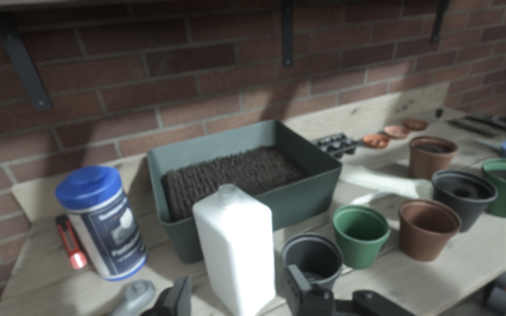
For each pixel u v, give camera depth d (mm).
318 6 712
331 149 766
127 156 676
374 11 789
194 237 456
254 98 751
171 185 619
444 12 902
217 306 424
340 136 846
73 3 398
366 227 491
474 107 1218
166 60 618
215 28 632
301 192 513
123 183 676
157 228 586
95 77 576
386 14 810
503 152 601
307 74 787
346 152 803
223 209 337
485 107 1256
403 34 870
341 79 846
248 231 321
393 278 444
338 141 803
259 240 343
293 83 781
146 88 626
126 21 556
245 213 336
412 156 651
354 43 808
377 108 932
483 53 1079
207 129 733
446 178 548
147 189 710
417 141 680
